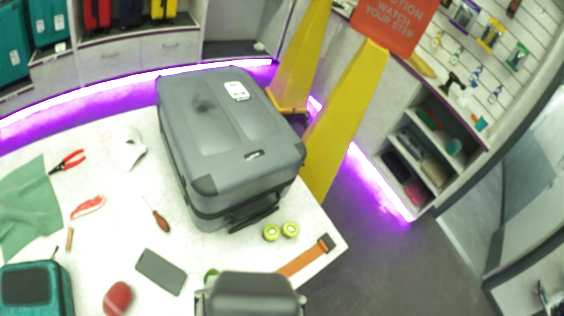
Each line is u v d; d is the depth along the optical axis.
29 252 0.327
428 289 1.347
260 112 0.671
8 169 0.392
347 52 1.720
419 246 1.581
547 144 2.130
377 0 0.623
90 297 0.373
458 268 1.557
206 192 0.469
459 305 1.313
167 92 0.605
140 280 0.465
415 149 1.608
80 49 1.090
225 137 0.565
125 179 0.613
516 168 3.006
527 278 1.073
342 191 1.679
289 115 1.887
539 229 1.137
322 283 1.189
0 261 0.239
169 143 0.595
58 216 0.438
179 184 0.621
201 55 1.983
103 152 0.631
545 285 0.898
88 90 1.386
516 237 1.458
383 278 1.316
